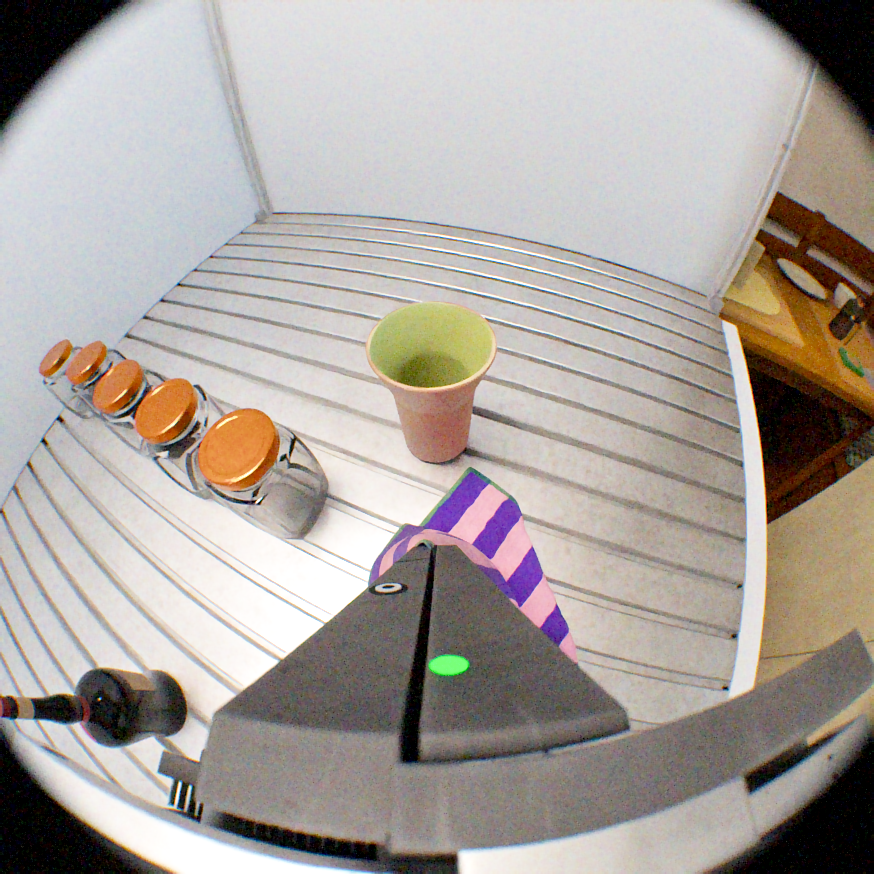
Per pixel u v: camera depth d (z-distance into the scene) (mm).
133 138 325
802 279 694
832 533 578
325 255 536
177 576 280
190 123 400
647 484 306
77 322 377
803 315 602
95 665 217
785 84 172
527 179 455
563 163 413
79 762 150
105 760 160
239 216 608
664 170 355
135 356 437
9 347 276
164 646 233
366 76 381
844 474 644
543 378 377
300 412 363
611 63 269
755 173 288
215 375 401
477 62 328
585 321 429
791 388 1004
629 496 301
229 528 296
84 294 373
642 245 461
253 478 214
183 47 291
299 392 383
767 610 728
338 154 514
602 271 493
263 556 282
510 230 539
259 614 255
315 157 529
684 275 464
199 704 209
